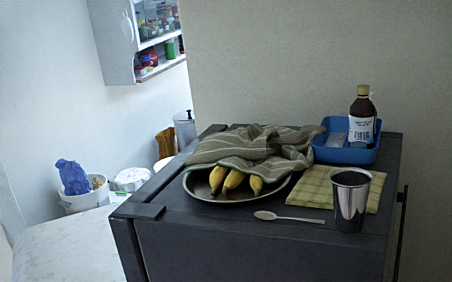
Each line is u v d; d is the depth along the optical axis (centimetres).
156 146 348.0
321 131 103.2
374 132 109.3
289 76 122.2
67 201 240.9
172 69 354.9
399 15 104.7
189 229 83.6
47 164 241.2
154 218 85.3
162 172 104.4
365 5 105.9
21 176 224.6
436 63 107.9
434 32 104.2
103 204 247.0
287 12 112.8
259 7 114.3
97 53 267.4
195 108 137.0
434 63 108.1
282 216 83.4
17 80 213.3
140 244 90.3
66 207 240.8
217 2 116.9
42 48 225.3
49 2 224.5
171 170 104.9
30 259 168.3
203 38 123.8
